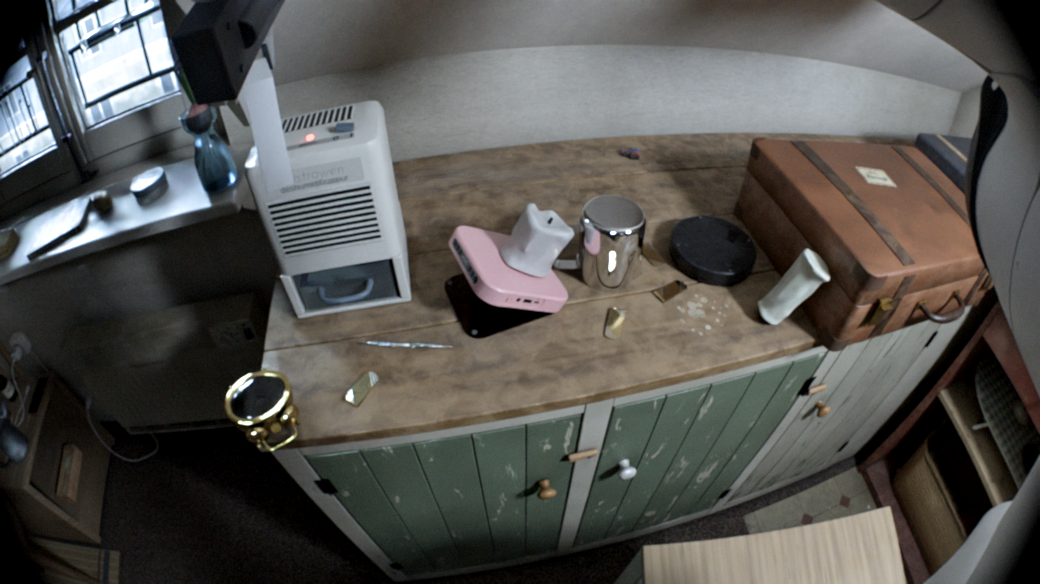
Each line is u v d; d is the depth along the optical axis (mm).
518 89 934
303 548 1220
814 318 673
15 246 692
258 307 1101
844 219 619
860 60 953
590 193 899
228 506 1283
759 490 1268
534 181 924
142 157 860
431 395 612
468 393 615
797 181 680
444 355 655
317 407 596
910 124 1159
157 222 703
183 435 1439
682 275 755
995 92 126
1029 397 648
